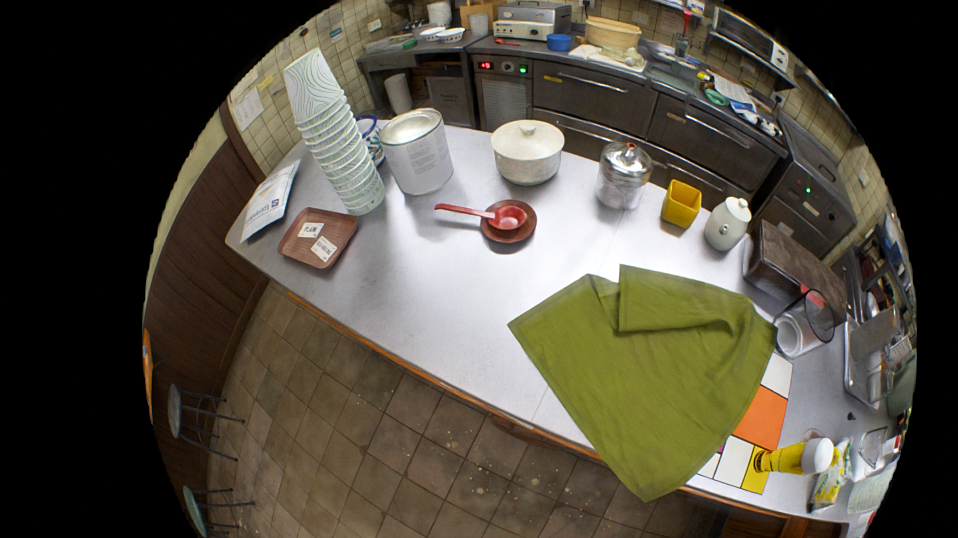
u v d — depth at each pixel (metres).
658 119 1.120
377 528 1.148
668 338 0.408
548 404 0.385
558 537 1.158
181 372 0.896
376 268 0.445
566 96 1.214
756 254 0.402
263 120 0.872
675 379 0.391
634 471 0.357
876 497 0.179
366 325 0.417
